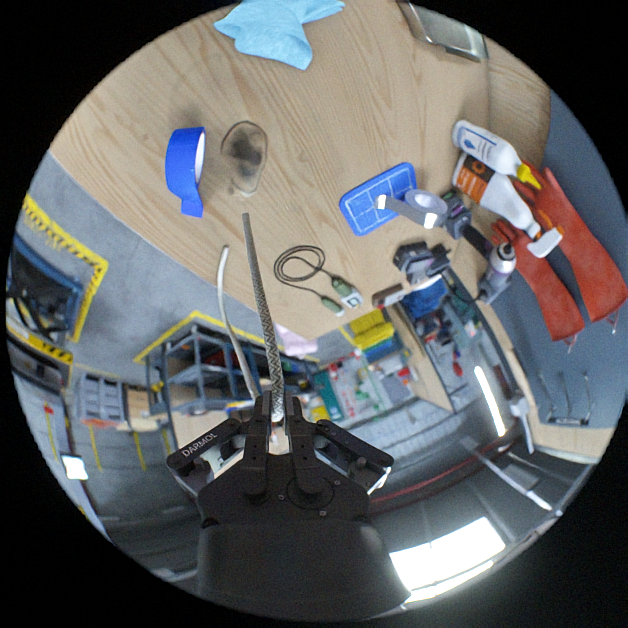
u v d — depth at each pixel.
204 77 0.081
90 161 0.067
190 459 0.066
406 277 0.704
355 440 0.103
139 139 0.105
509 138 0.172
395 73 0.126
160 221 0.225
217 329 2.189
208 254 0.328
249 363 2.746
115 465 2.736
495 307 0.543
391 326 2.040
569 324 0.185
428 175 0.328
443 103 0.170
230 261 0.366
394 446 5.340
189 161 0.130
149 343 1.834
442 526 1.854
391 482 4.872
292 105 0.163
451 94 0.148
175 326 1.806
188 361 2.256
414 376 3.081
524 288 0.365
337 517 0.050
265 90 0.132
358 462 0.086
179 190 0.163
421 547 1.469
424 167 0.307
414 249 0.521
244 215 0.234
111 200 0.142
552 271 0.223
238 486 0.061
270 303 0.547
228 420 0.106
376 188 0.329
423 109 0.187
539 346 0.342
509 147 0.146
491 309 0.589
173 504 3.862
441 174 0.330
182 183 0.149
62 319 0.634
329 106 0.176
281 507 0.054
